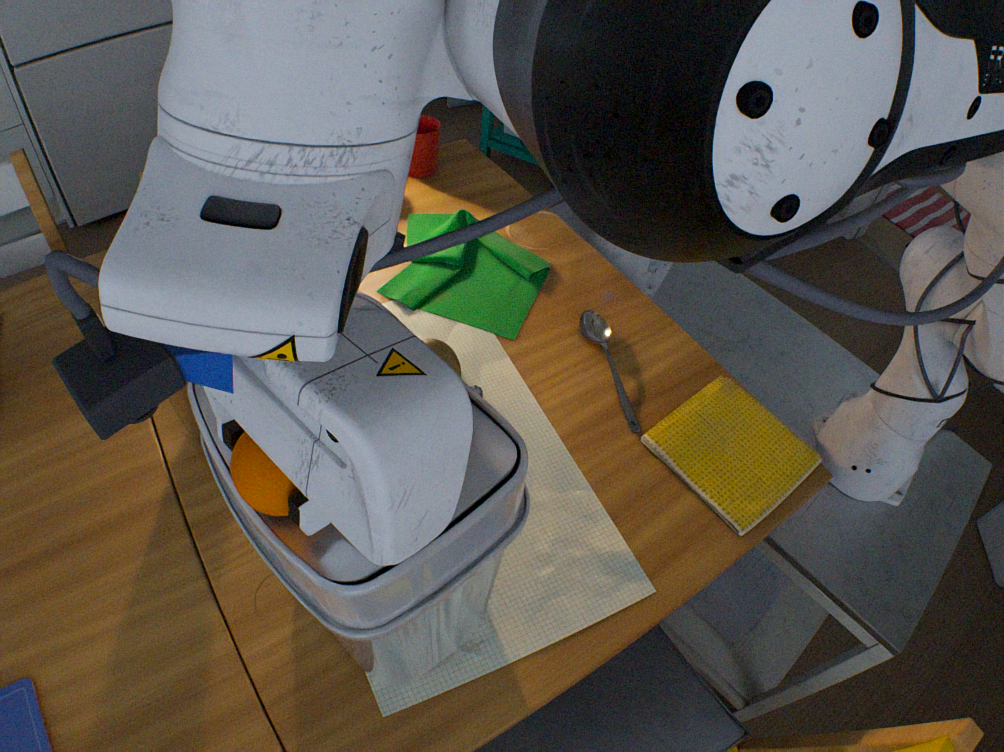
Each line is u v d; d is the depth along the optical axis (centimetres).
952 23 12.2
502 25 12.7
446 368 21.7
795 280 18.1
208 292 13.6
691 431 67.7
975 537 147.3
